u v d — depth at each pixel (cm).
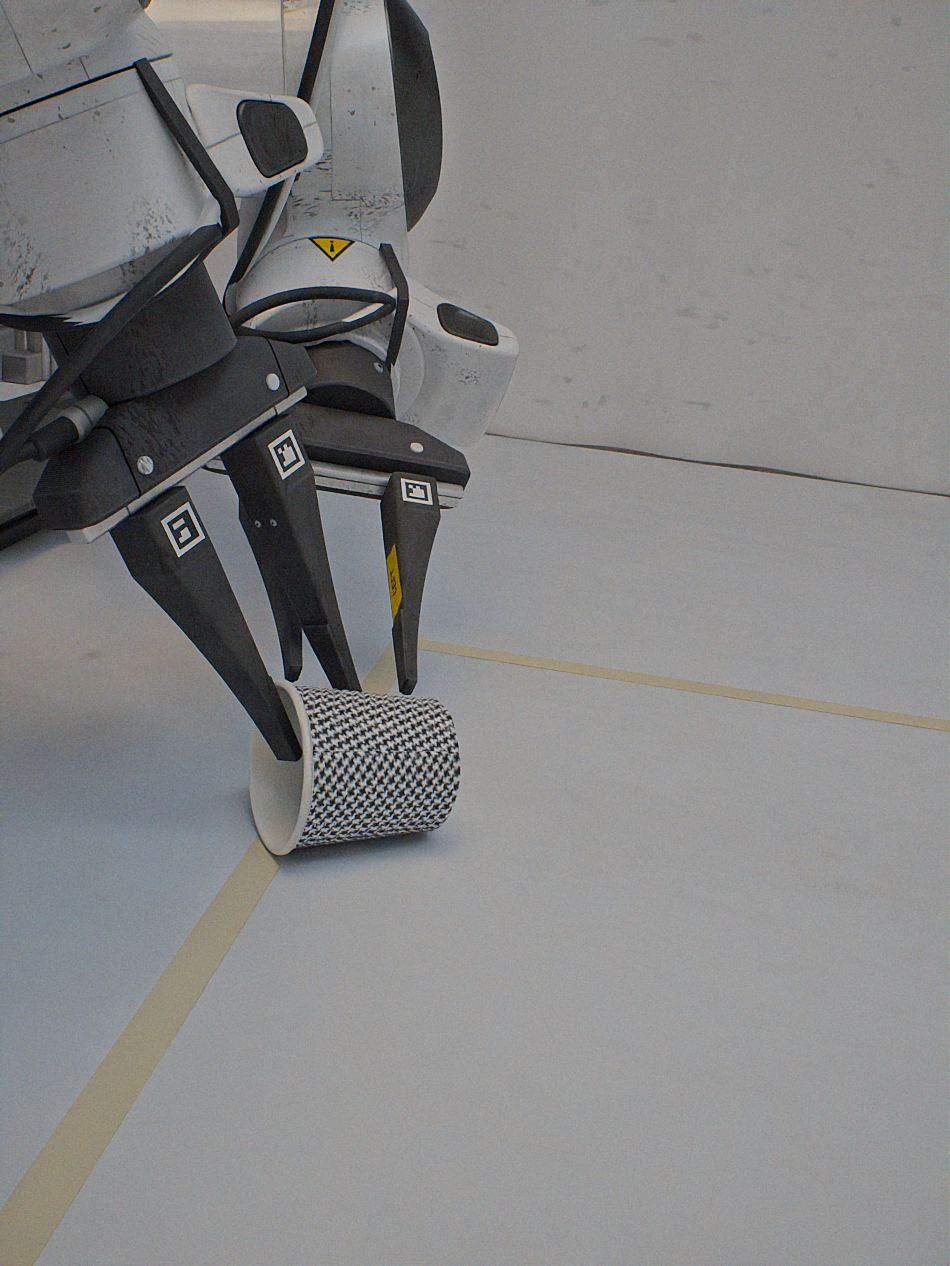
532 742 56.4
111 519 39.5
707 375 115.0
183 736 53.5
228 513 85.7
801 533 96.1
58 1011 36.2
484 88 110.5
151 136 36.0
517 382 117.6
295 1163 31.7
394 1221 30.3
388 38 54.9
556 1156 32.9
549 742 56.5
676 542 90.1
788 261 111.6
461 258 115.8
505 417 119.0
